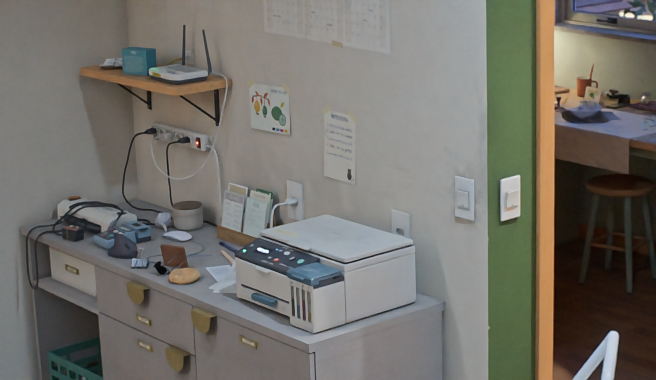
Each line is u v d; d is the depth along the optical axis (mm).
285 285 4222
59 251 5261
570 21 7542
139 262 4773
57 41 5263
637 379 5804
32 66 5218
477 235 4209
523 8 4107
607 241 7053
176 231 5080
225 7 4941
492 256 4205
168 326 4622
